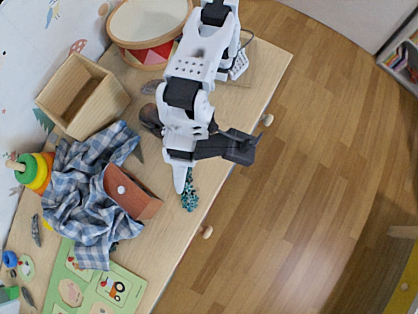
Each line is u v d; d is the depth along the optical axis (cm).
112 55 54.1
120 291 45.5
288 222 113.5
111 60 53.9
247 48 52.6
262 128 119.8
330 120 120.7
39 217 48.4
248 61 50.2
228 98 52.1
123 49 46.5
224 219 113.8
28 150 47.4
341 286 108.6
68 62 40.9
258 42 54.4
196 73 24.4
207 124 27.3
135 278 46.0
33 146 48.7
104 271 46.1
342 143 119.0
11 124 38.2
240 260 111.1
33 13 27.5
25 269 45.9
